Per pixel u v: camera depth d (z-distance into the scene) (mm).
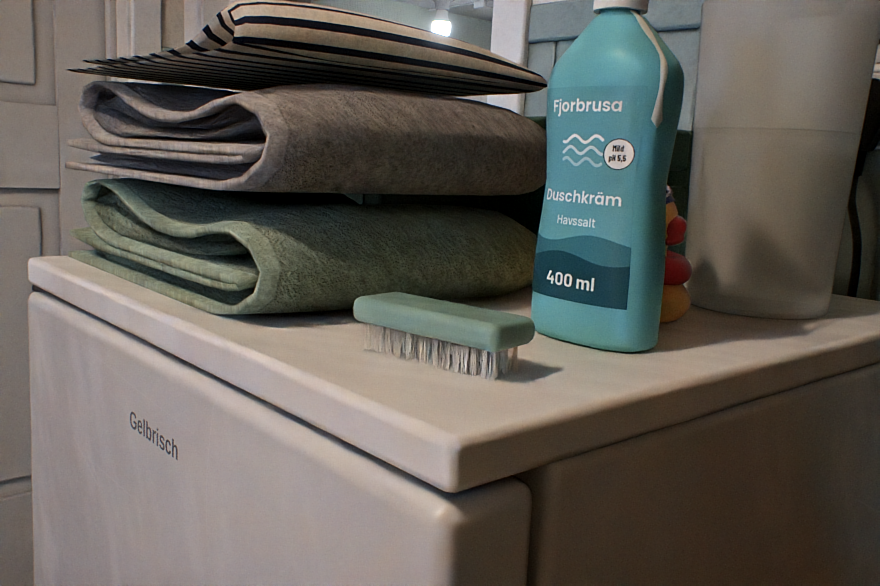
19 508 1673
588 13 906
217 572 425
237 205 574
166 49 1634
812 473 491
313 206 486
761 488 449
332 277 454
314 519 350
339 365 372
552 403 332
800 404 465
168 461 463
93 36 1622
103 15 1628
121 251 571
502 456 301
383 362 382
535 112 983
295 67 478
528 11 972
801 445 475
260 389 382
